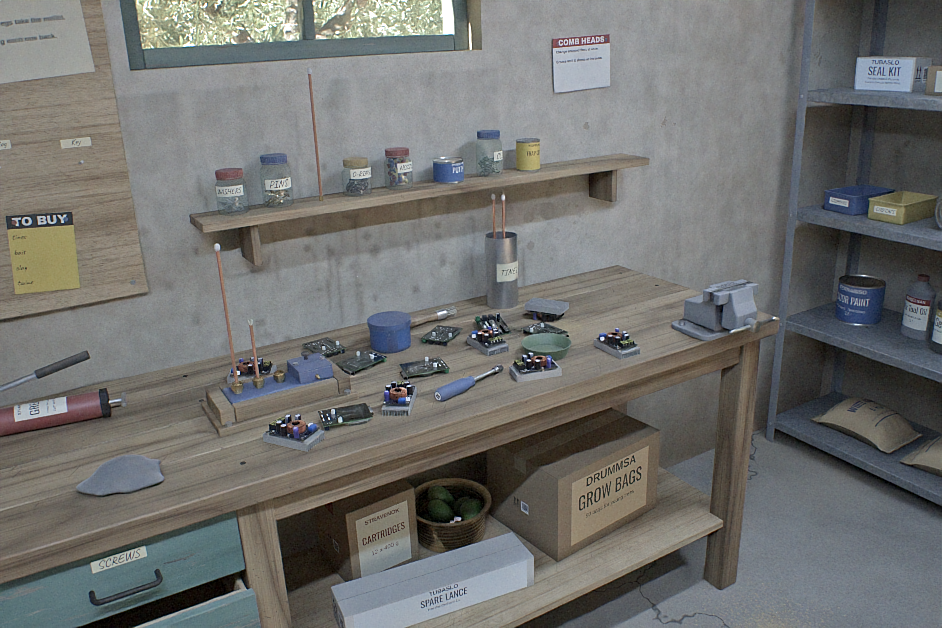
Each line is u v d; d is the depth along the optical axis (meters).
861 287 2.844
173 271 1.843
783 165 2.885
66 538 1.237
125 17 1.703
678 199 2.642
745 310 1.892
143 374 1.855
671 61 2.467
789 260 2.894
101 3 1.611
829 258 3.191
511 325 2.077
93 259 1.720
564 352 1.841
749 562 2.444
